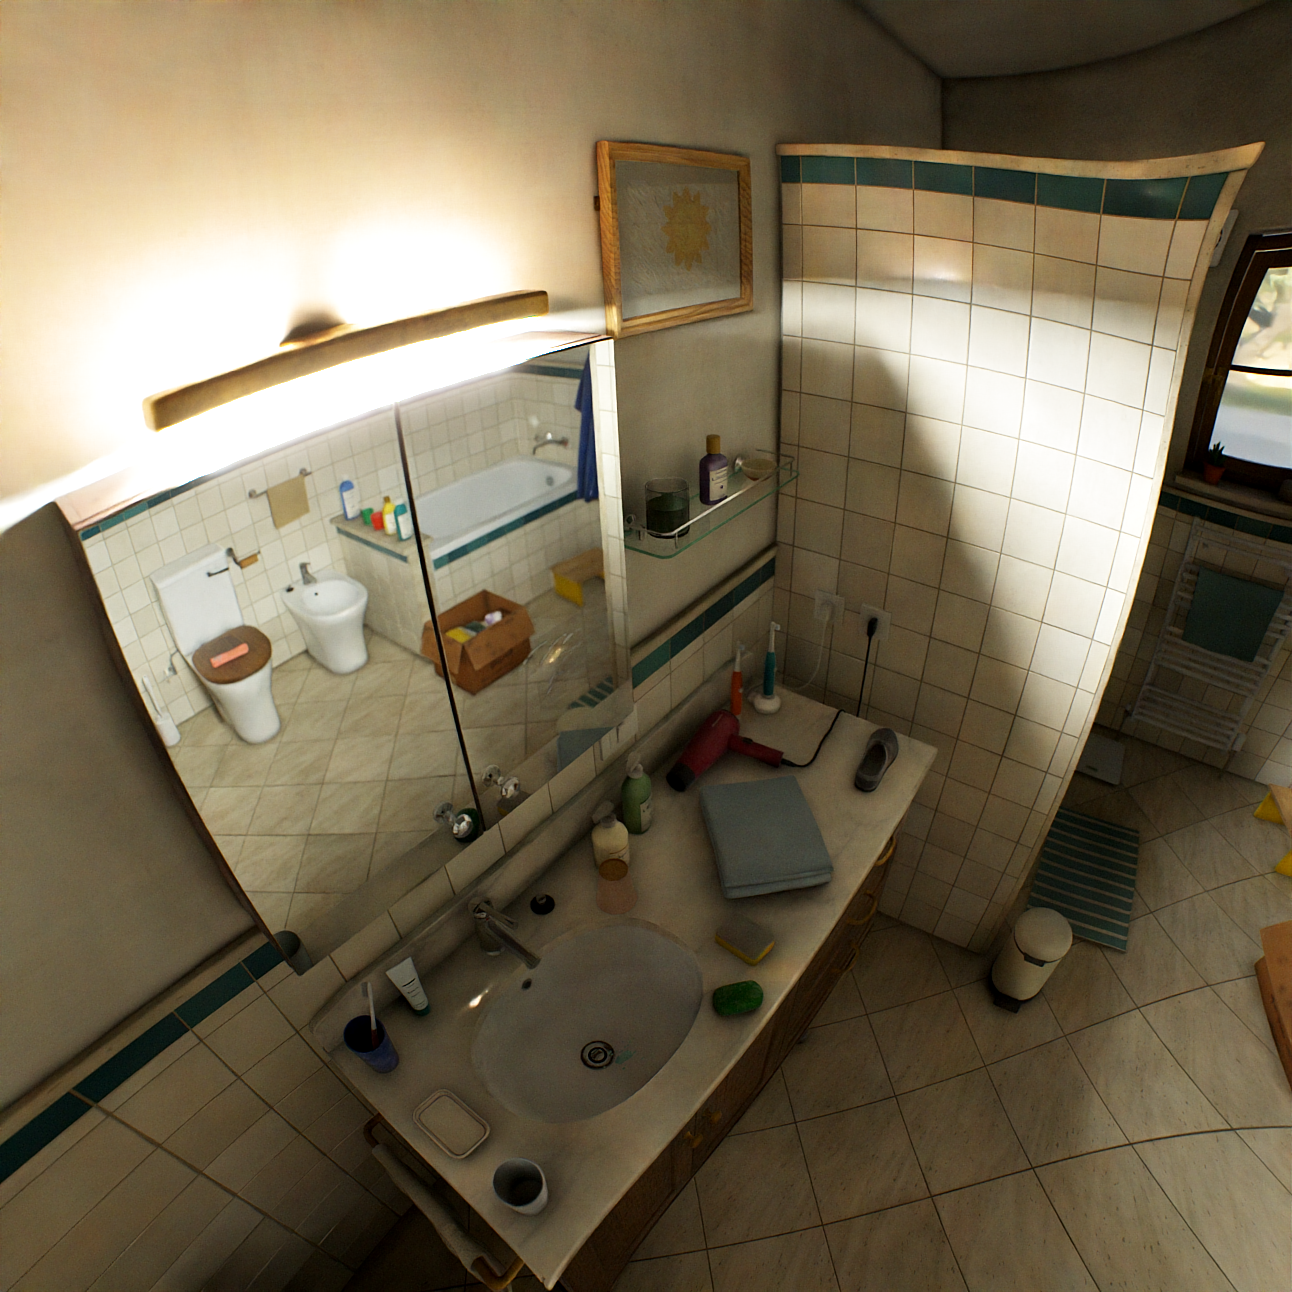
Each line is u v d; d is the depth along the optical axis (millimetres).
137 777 683
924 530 1570
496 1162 851
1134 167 930
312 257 693
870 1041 1766
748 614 1841
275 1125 952
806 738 1700
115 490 523
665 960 1302
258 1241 987
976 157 1096
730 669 1793
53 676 574
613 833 1331
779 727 1741
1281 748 2272
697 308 1283
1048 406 1256
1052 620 1440
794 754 1654
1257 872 2012
